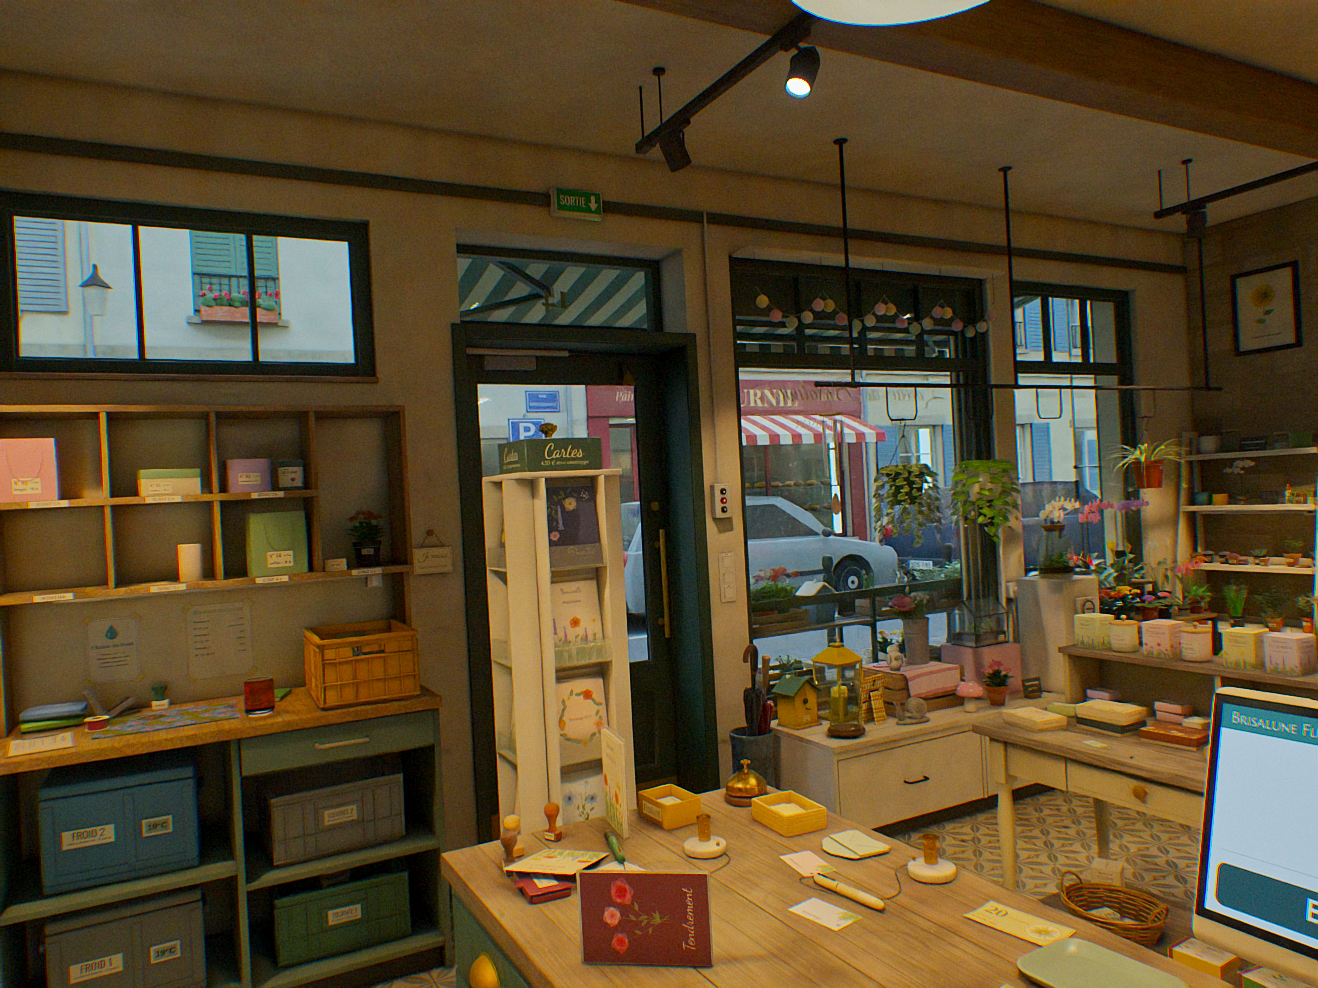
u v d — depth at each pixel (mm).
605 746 1721
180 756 2937
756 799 1708
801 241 4514
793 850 1546
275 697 3111
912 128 3928
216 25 2814
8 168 3013
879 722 4162
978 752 4228
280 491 3104
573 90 3390
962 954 1177
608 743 1701
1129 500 5339
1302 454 5386
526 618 1894
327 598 3409
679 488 4288
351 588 3450
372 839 3066
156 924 2765
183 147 3255
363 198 3540
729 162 4216
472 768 3682
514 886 1459
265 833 3078
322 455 3414
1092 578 4623
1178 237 5924
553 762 1876
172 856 2782
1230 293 5702
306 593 3376
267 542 3126
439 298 3668
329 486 3423
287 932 2937
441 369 3665
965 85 3527
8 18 2714
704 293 4246
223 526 3253
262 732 2800
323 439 3417
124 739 2685
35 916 2552
